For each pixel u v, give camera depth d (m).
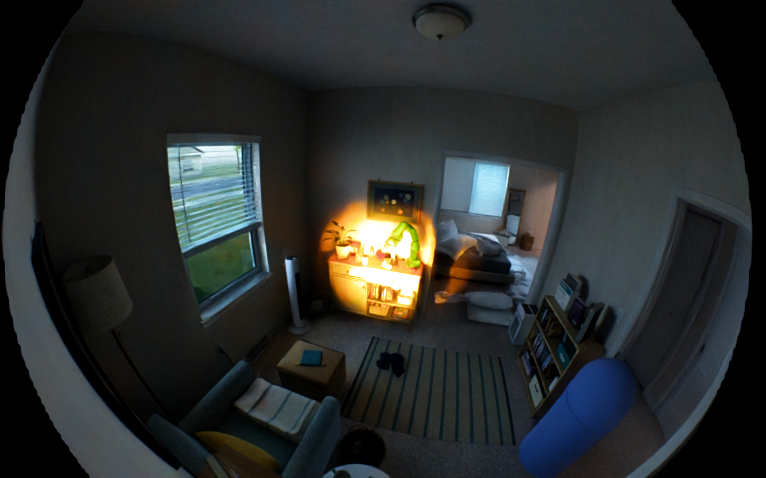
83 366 0.165
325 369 1.632
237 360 1.862
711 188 0.373
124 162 0.806
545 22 0.683
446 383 1.947
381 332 2.647
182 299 1.300
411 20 0.949
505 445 1.279
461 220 6.084
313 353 1.755
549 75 1.237
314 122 2.537
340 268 2.631
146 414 0.859
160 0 0.433
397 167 2.463
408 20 0.952
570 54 0.866
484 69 1.452
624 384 0.689
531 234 5.655
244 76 1.502
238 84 1.472
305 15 0.899
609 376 0.776
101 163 0.669
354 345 2.417
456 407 1.686
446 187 5.972
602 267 1.394
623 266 1.145
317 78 1.981
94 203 0.667
